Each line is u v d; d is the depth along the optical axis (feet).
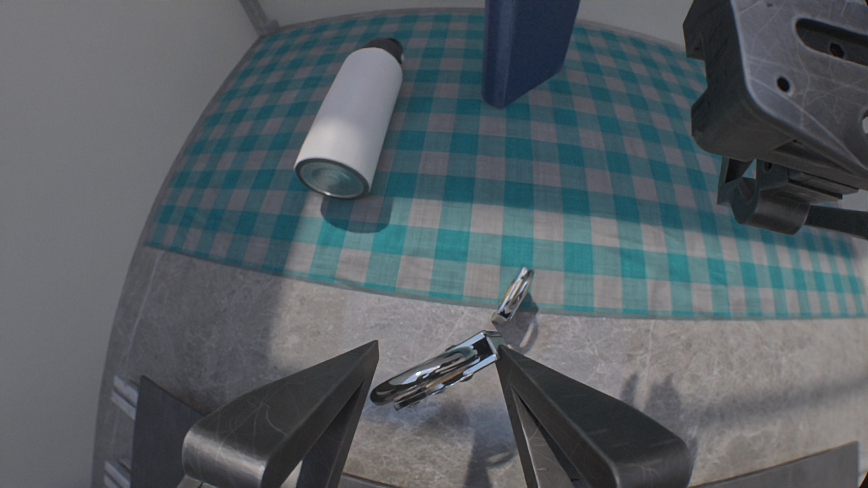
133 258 1.207
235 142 1.403
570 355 0.862
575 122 1.212
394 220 1.106
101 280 1.004
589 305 0.913
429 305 0.977
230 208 1.226
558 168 1.125
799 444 0.513
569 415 0.185
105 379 0.939
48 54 0.530
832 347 0.615
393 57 1.161
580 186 1.085
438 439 0.806
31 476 0.421
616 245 0.979
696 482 0.593
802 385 0.606
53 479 0.513
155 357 0.976
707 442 0.645
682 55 1.411
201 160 1.397
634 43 1.461
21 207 0.562
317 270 1.061
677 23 1.327
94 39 0.716
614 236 0.993
